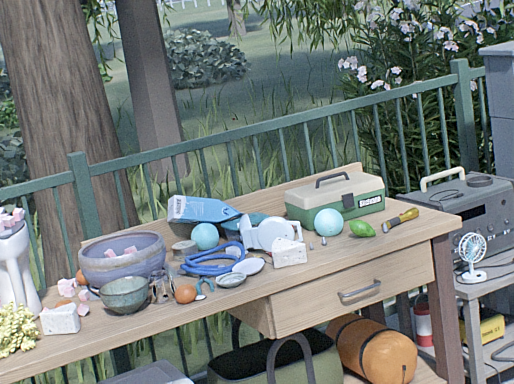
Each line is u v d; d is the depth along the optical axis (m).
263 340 3.208
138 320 2.559
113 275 2.717
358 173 3.310
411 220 3.049
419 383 3.160
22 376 2.379
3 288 2.677
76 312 2.553
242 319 2.944
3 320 2.473
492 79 3.661
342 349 3.263
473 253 3.270
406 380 3.137
